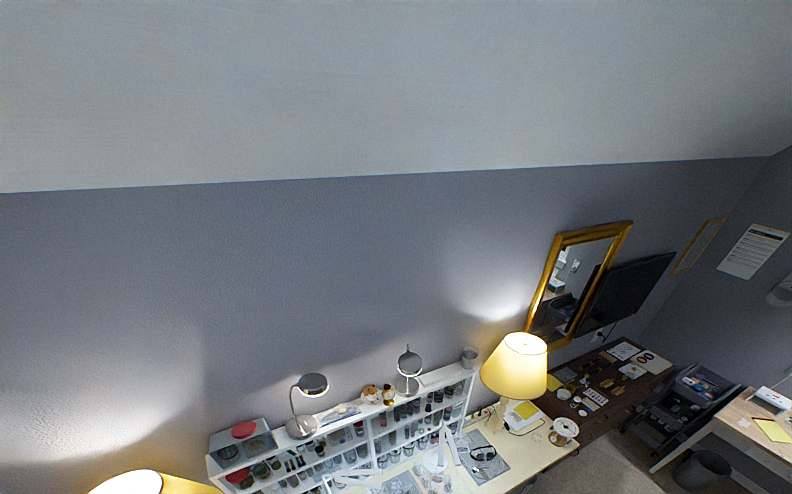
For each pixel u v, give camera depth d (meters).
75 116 0.406
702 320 2.327
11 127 0.393
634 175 1.232
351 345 1.038
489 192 0.926
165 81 0.404
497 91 0.613
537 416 1.897
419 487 1.520
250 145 0.537
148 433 0.858
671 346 2.573
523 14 0.483
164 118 0.446
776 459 1.820
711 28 0.651
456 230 0.954
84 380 0.690
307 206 0.695
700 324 2.347
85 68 0.364
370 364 1.149
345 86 0.495
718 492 2.451
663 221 1.605
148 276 0.628
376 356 1.137
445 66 0.522
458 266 1.057
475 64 0.538
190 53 0.385
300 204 0.686
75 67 0.360
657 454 2.620
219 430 0.981
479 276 1.145
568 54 0.587
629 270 1.634
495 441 1.751
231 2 0.353
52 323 0.598
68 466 0.801
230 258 0.683
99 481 0.877
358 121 0.567
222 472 0.958
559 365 2.188
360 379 1.175
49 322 0.594
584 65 0.627
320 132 0.561
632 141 1.012
